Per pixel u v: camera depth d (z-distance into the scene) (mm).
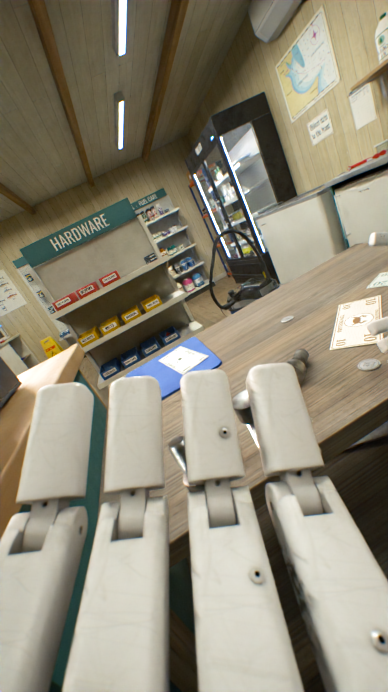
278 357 464
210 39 2896
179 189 5401
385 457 559
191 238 5668
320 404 329
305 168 3123
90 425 81
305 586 51
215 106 4005
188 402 77
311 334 481
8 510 244
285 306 648
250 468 294
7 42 1871
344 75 2273
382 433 593
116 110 3193
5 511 240
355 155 2534
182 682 306
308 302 608
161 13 2270
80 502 393
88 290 1806
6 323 5152
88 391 81
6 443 325
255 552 55
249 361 497
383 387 309
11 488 260
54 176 4150
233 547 56
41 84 2358
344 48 2174
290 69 2663
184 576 617
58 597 53
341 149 2625
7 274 4981
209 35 2828
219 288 5210
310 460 69
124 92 3035
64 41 2076
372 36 1979
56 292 1986
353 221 2160
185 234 5559
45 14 1691
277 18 2372
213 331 722
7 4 1653
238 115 3050
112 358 2195
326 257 2555
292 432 72
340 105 2425
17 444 307
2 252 4887
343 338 424
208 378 80
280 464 69
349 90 2298
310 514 65
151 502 66
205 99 4133
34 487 65
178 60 2967
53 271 1951
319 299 595
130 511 65
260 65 2954
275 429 73
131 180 5153
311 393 352
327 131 2653
